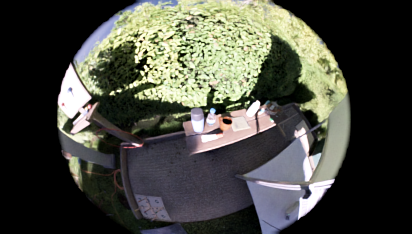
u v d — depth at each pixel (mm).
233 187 692
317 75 565
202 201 589
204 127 708
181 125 1206
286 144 967
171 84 681
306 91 1081
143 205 420
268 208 293
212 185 723
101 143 849
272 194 412
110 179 507
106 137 969
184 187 699
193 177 783
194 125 576
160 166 835
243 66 646
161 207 461
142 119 1260
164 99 825
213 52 551
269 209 277
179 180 750
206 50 518
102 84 327
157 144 1010
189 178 773
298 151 668
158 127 1176
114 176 570
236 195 619
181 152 965
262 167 641
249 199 554
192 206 538
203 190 684
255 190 494
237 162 886
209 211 491
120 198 339
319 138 817
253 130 687
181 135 1036
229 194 638
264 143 1017
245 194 612
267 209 287
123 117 846
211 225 321
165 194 612
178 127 1174
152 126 1183
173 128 1147
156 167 821
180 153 957
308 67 682
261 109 727
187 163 885
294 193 293
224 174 803
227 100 1077
